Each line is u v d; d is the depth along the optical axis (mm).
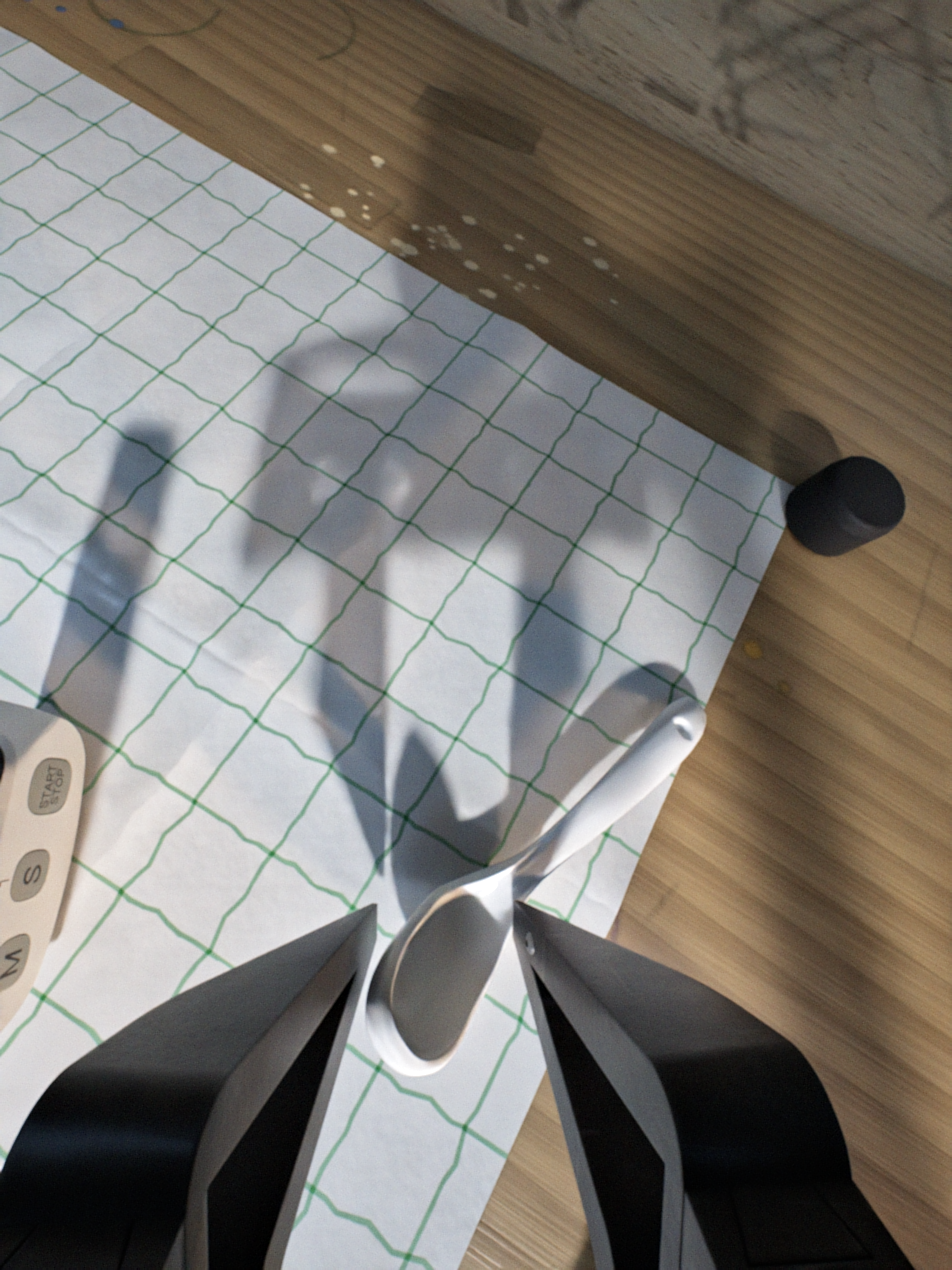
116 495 159
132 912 127
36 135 200
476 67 249
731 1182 50
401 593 161
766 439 200
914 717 171
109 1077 53
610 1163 76
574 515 177
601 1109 82
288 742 143
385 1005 97
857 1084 136
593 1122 81
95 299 180
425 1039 107
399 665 154
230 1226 68
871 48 198
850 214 241
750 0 204
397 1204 116
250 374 178
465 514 172
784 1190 50
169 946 126
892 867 155
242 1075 57
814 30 202
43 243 185
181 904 128
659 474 187
